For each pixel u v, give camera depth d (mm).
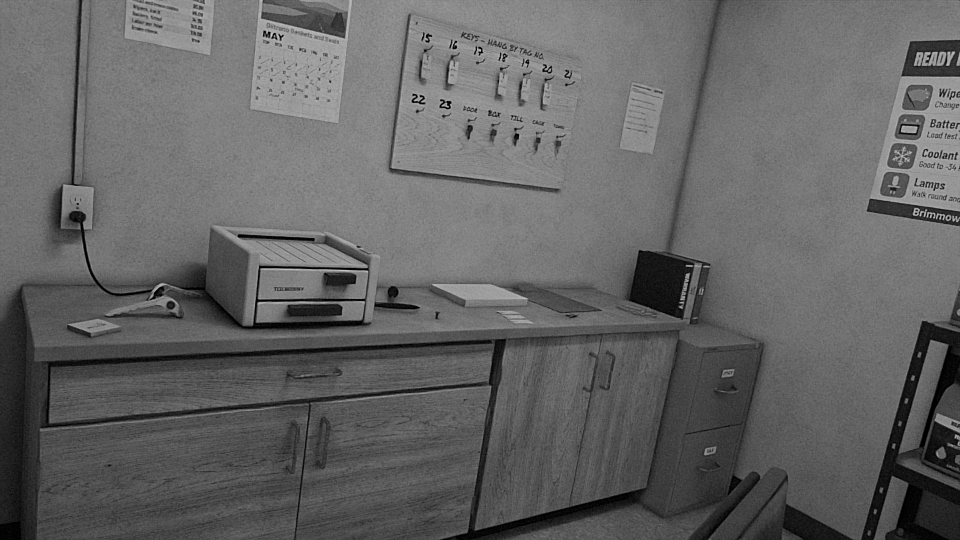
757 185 2901
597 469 2552
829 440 2641
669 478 2683
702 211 3119
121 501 1574
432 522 2140
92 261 1873
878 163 2512
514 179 2617
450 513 2175
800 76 2756
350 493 1936
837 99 2636
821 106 2686
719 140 3053
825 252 2664
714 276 3063
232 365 1653
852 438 2572
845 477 2590
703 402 2672
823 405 2661
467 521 2227
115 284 1919
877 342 2506
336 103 2161
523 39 2511
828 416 2645
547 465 2386
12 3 1643
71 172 1795
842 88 2621
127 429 1544
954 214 2313
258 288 1695
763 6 2891
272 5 1982
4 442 1854
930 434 2175
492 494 2264
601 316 2485
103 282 1901
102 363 1490
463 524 2220
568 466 2452
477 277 2649
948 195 2328
